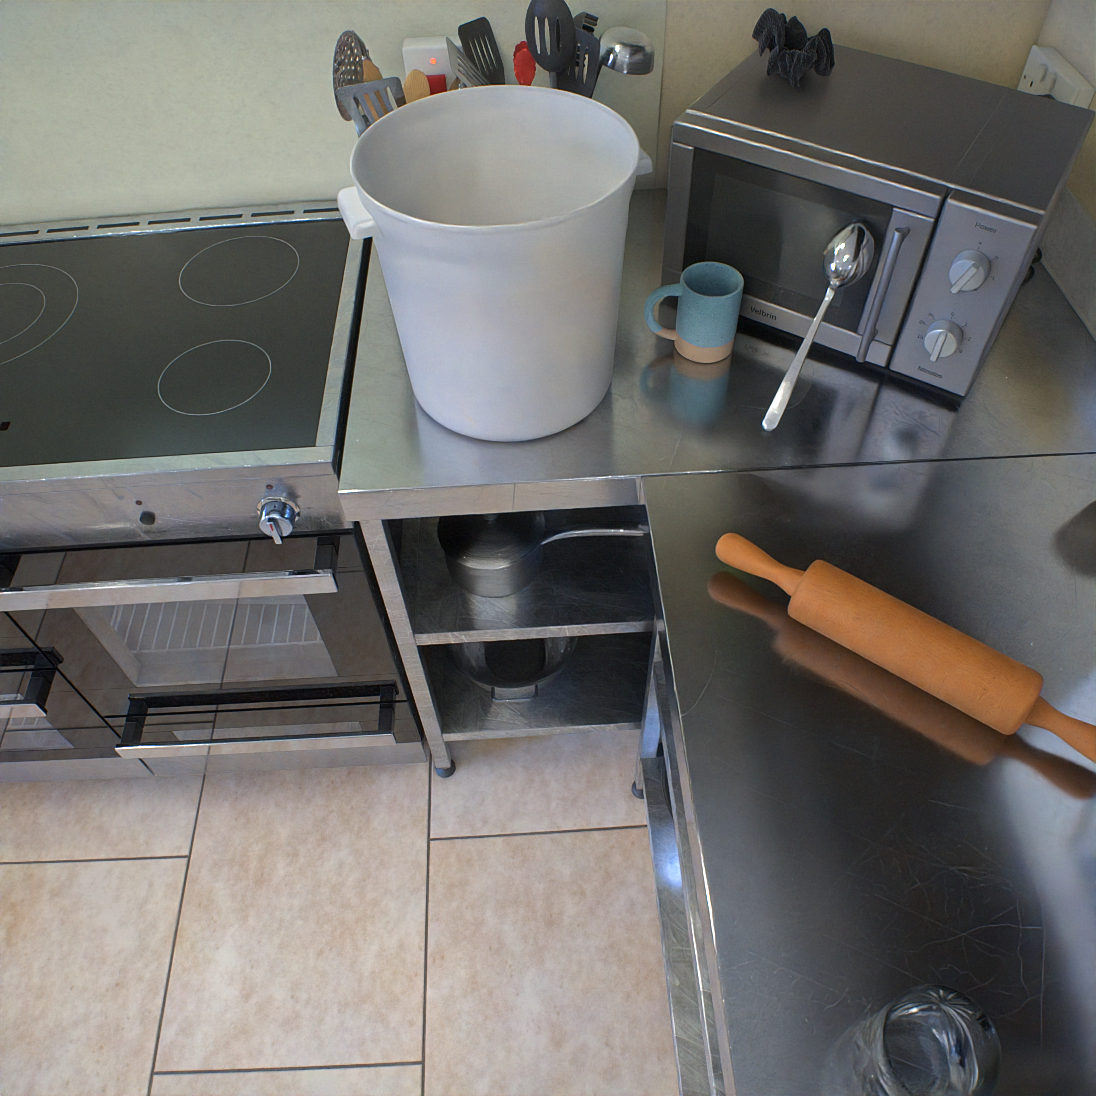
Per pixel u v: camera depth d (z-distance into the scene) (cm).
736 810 79.1
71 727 154.3
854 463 105.2
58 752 161.9
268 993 152.1
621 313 123.7
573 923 158.9
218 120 130.6
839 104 107.4
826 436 108.0
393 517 108.1
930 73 112.9
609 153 99.2
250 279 128.5
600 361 104.8
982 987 69.2
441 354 98.2
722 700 86.0
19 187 136.3
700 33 125.2
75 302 126.3
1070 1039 66.5
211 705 150.6
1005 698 78.8
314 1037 147.6
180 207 141.4
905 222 98.4
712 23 124.2
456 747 181.0
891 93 109.2
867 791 79.9
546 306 91.8
